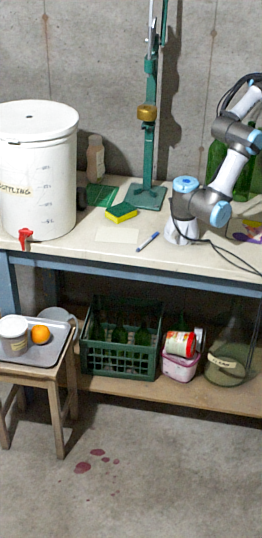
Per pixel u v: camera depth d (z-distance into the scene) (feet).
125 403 8.663
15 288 7.037
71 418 8.362
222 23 5.954
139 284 8.828
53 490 7.557
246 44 6.072
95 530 7.195
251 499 7.633
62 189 5.932
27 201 5.875
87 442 8.125
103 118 6.967
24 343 6.665
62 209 6.114
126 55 6.363
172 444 8.186
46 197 5.881
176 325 8.710
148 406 8.647
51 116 5.659
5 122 5.509
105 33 6.217
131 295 9.014
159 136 7.030
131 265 6.439
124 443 8.150
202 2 5.832
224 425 8.478
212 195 5.792
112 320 9.035
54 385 6.764
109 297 8.403
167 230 6.425
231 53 6.168
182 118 6.813
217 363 7.843
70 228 6.423
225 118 5.707
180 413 8.589
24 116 5.632
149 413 8.555
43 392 8.723
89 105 6.870
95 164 7.042
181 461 7.993
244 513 7.481
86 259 6.475
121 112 6.876
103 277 8.839
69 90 6.766
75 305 9.243
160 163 7.299
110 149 7.262
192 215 6.199
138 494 7.591
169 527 7.283
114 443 8.140
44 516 7.286
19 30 6.324
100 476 7.749
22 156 5.473
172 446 8.162
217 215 5.805
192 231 6.316
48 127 5.463
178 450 8.120
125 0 5.932
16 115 5.643
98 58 6.434
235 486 7.760
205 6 5.856
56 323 7.150
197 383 8.200
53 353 6.834
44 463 7.840
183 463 7.972
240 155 5.638
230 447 8.207
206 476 7.845
